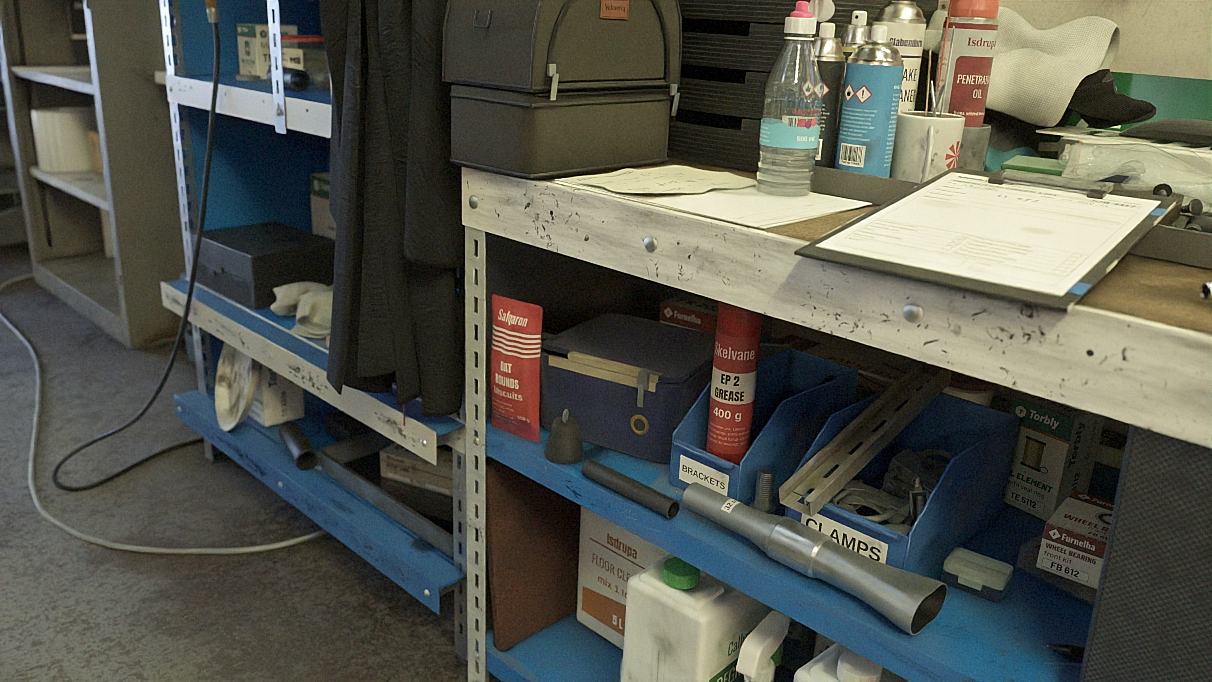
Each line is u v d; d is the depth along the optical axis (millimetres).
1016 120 1371
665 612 1147
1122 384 705
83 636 1599
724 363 1143
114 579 1759
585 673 1388
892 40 1157
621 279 1475
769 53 1212
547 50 1084
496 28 1102
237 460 1955
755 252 918
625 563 1383
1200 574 716
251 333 1779
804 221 979
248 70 1974
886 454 1212
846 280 854
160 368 2744
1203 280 820
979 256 811
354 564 1843
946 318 794
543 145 1118
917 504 1029
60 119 3220
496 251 1283
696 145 1314
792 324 1722
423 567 1539
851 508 1065
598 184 1105
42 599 1690
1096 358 715
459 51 1149
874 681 981
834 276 862
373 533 1630
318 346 1723
